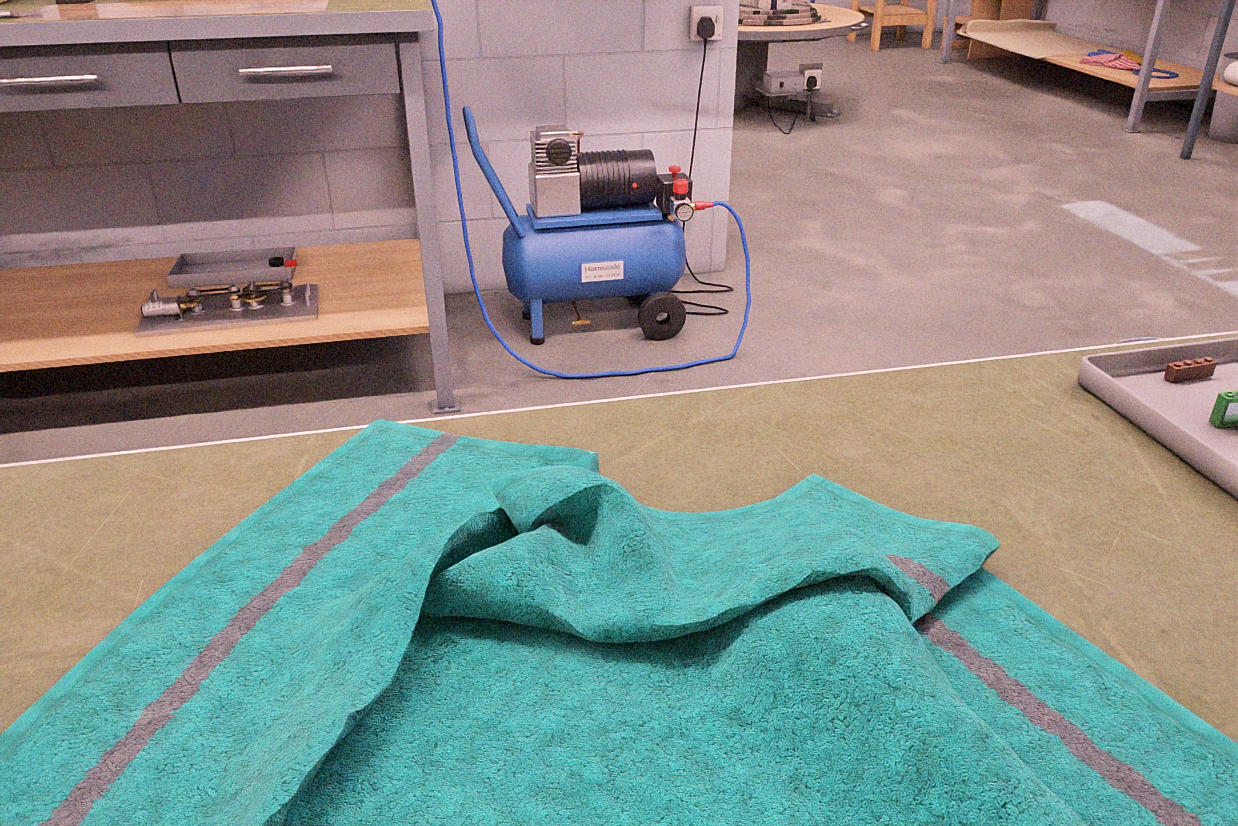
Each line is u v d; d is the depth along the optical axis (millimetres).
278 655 402
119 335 2223
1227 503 505
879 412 588
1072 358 650
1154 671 401
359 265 2601
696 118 2788
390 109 2638
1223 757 357
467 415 585
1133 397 569
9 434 2224
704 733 367
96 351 2151
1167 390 605
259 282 2498
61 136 2496
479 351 2594
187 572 451
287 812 335
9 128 2461
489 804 340
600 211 2560
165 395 2384
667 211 2542
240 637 413
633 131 2812
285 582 444
